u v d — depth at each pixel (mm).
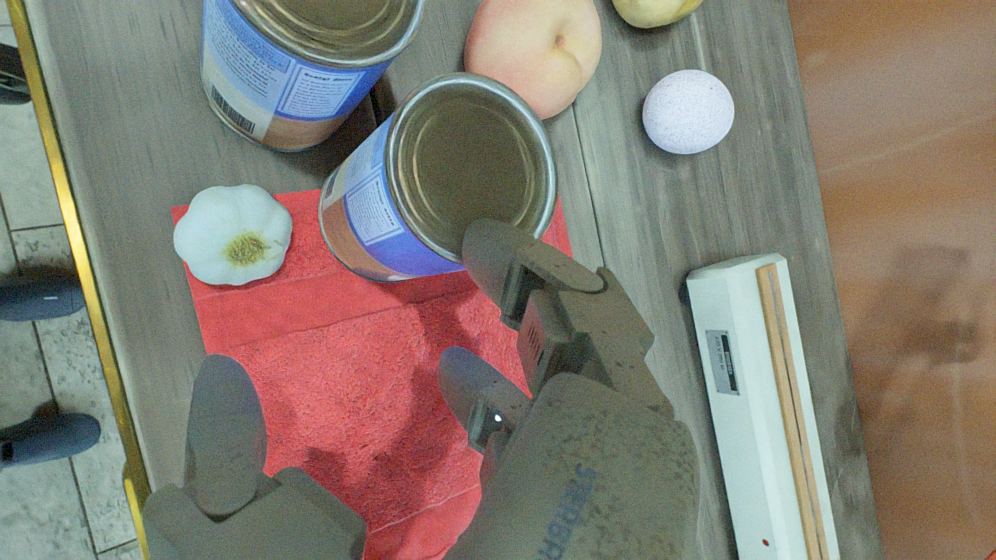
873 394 537
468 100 207
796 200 513
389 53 197
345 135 298
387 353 299
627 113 407
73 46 239
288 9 179
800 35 523
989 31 409
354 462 287
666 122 374
